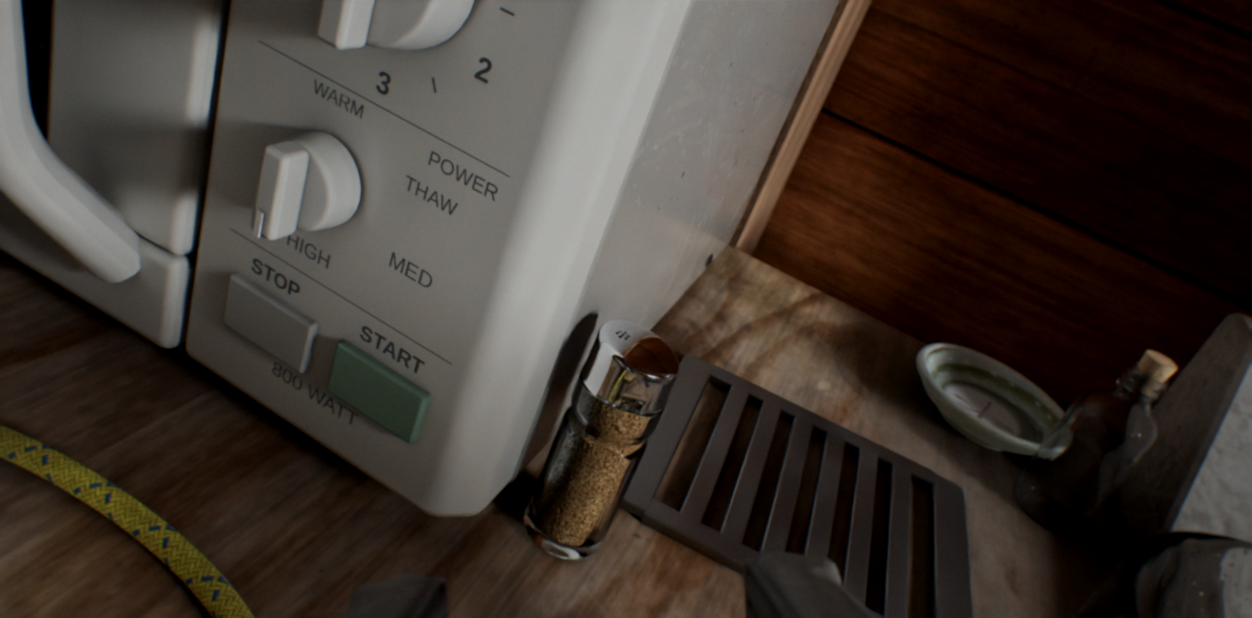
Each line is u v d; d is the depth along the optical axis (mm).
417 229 264
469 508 304
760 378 491
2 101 256
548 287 263
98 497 275
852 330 586
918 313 757
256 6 263
